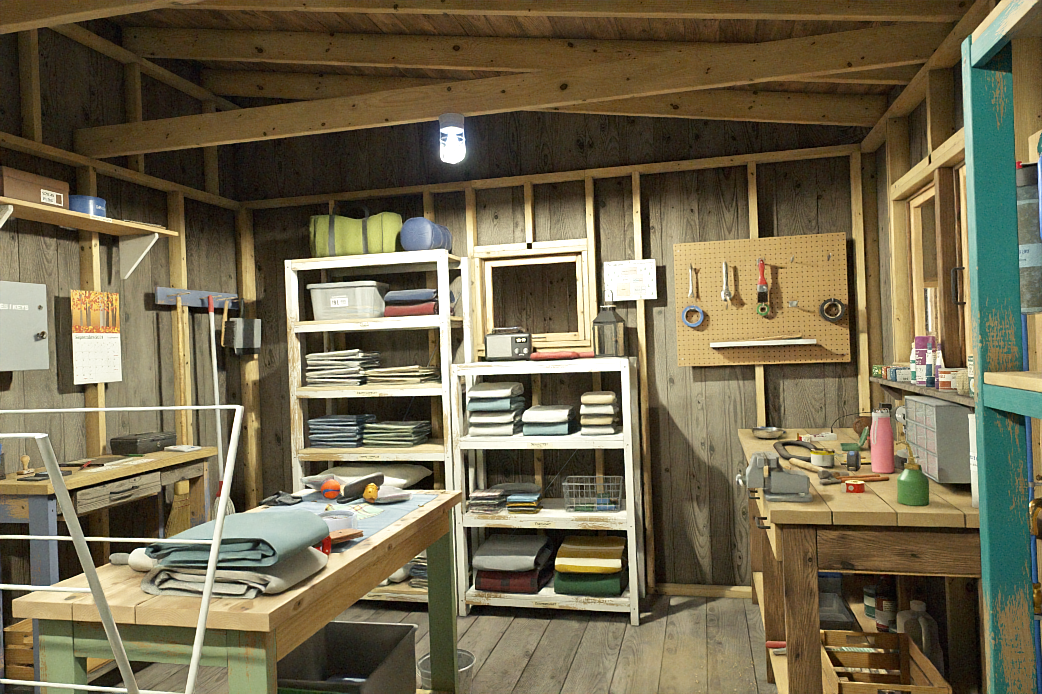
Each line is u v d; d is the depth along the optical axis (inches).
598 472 161.81
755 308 152.89
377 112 123.83
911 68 116.72
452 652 100.71
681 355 156.50
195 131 132.15
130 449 136.68
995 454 49.16
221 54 146.03
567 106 154.04
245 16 137.56
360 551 73.61
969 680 103.81
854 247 150.57
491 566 149.67
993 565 49.24
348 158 178.88
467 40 134.00
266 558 60.78
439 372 172.98
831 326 149.44
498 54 132.64
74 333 133.05
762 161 154.62
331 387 157.05
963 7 93.42
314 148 181.00
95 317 137.75
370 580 76.96
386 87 163.62
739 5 99.79
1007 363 48.95
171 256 162.04
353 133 178.52
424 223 153.58
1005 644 49.11
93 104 143.64
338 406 176.51
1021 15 41.60
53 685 51.13
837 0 96.88
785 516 80.98
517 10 107.13
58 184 120.92
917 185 113.93
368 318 154.96
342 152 179.24
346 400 178.65
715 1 100.52
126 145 135.60
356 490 93.64
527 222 165.21
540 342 163.97
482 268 169.74
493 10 108.02
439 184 170.08
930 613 124.68
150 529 145.79
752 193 153.78
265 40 143.71
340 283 159.71
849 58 106.43
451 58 134.75
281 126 128.10
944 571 78.45
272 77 170.28
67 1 81.45
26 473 118.25
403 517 87.79
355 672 101.65
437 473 170.68
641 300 159.34
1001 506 49.10
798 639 81.88
